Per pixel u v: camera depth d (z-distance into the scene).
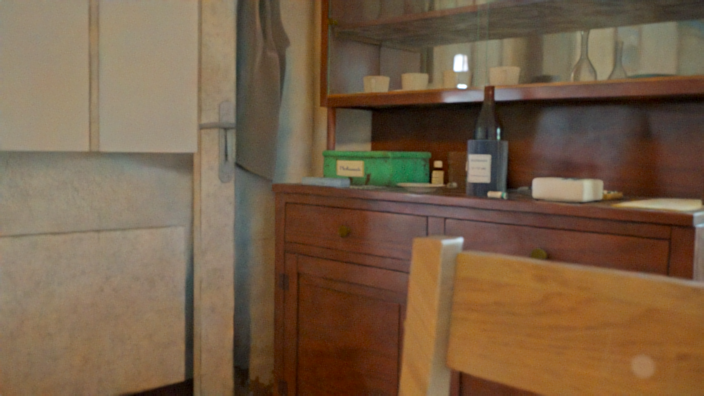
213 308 2.103
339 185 1.971
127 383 1.949
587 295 0.466
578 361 0.467
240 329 2.426
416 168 2.059
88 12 1.822
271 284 2.520
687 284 0.423
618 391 0.447
